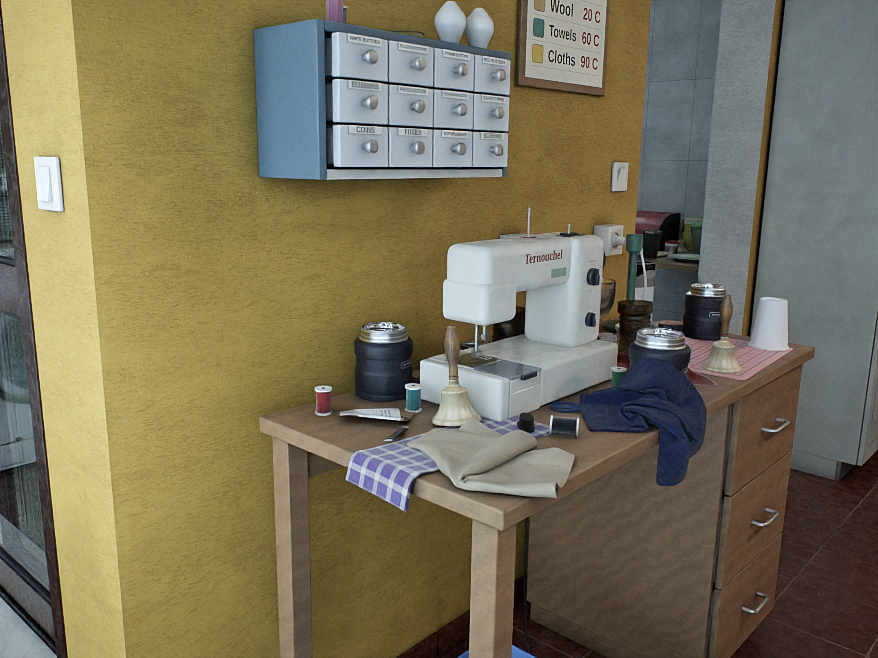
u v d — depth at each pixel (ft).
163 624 4.250
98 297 3.697
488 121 4.714
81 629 4.499
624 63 6.890
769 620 6.747
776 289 9.875
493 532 3.294
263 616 4.774
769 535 6.162
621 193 7.208
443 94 4.374
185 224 3.973
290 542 4.372
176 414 4.106
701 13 12.497
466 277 4.310
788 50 9.353
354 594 5.355
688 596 5.634
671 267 11.213
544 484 3.299
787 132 9.502
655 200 13.521
